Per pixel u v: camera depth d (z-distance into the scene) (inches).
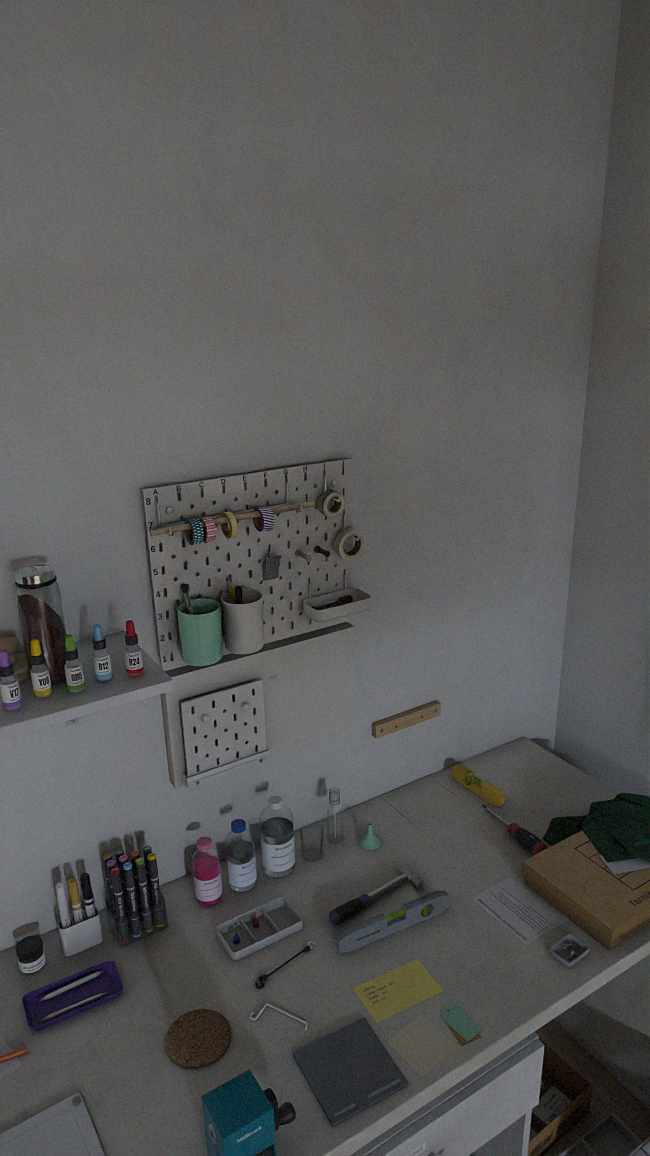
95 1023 49.14
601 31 59.69
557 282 64.54
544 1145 69.73
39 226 43.29
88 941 54.53
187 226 47.52
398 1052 46.83
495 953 53.62
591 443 70.69
